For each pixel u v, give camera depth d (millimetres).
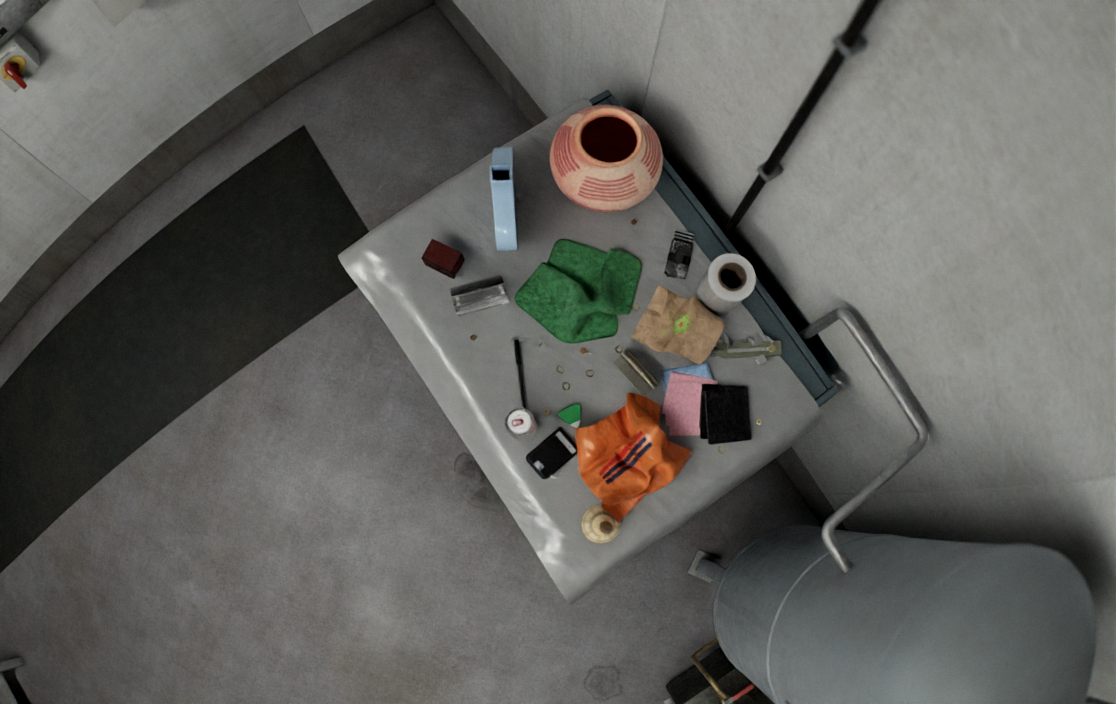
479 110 2773
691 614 2386
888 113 950
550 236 1611
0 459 2429
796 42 1042
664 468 1456
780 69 1132
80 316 2580
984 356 1056
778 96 1191
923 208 1008
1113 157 572
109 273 2626
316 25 2540
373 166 2720
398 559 2417
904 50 831
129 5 1622
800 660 1205
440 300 1578
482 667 2340
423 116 2766
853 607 1107
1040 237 784
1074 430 888
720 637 1893
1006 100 707
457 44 2840
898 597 992
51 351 2547
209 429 2500
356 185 2703
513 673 2337
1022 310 901
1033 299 863
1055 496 1010
